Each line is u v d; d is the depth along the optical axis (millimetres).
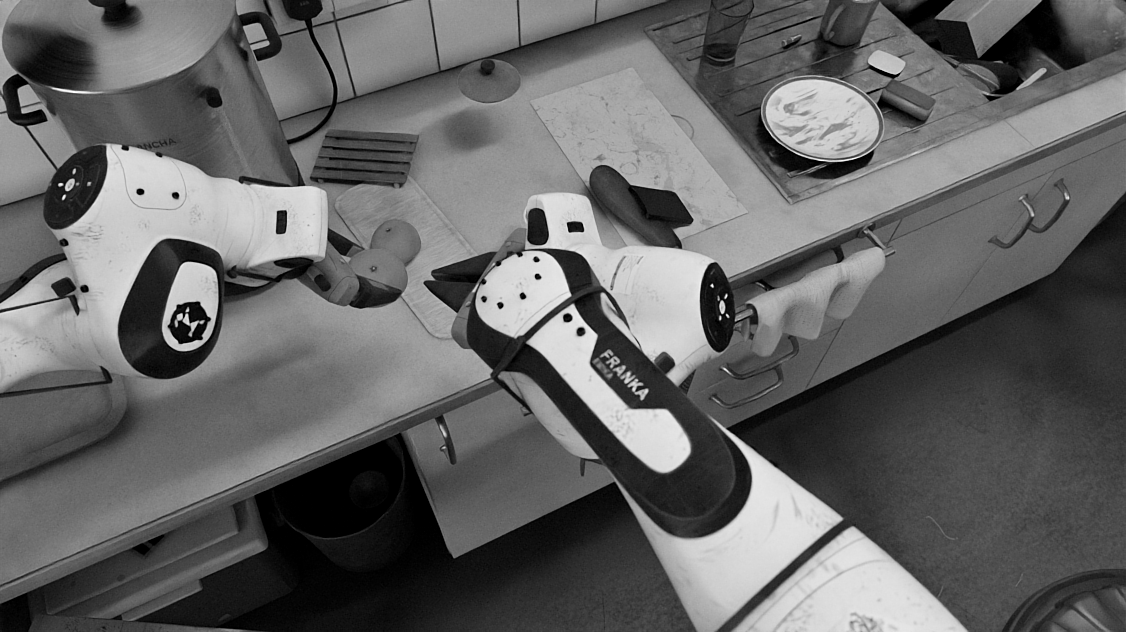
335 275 760
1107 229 2399
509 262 549
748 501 416
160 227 612
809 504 426
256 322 1108
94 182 578
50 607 1416
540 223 676
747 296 1333
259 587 1674
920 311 1844
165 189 612
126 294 598
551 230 670
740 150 1303
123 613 1459
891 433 2023
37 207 1212
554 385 486
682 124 1333
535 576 1814
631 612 1775
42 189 1217
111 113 832
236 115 920
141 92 821
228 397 1045
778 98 1346
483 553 1840
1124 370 2135
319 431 1021
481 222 1212
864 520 1899
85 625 1067
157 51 828
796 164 1284
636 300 608
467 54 1387
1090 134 1363
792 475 1957
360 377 1064
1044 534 1889
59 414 1023
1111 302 2254
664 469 428
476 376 1068
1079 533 1892
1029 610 1214
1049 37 1654
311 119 1324
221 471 989
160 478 983
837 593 384
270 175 1018
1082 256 2342
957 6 1608
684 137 1315
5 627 1429
